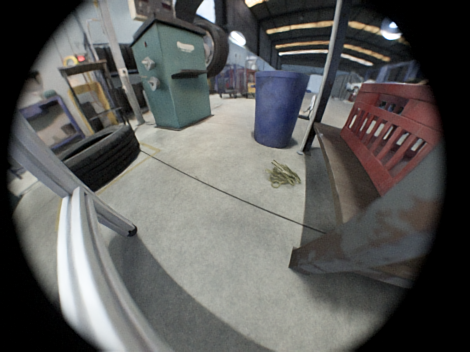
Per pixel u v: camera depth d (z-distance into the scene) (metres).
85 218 0.098
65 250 0.057
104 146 0.396
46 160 0.082
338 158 0.221
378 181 0.138
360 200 0.130
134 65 1.549
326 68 0.277
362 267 0.073
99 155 0.380
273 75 0.367
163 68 0.587
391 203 0.052
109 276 0.066
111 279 0.065
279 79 0.368
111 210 0.206
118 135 0.473
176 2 0.594
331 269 0.111
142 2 0.379
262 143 0.621
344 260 0.084
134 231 0.266
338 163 0.207
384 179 0.125
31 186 0.421
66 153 0.417
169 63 0.588
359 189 0.146
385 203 0.057
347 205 0.129
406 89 0.079
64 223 0.079
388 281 0.063
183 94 0.796
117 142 0.462
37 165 0.073
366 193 0.137
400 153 0.099
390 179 0.112
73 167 0.294
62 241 0.063
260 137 0.609
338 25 0.177
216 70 1.019
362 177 0.167
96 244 0.087
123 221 0.230
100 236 0.102
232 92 2.385
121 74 0.854
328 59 0.255
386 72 3.682
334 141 0.292
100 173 0.394
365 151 0.190
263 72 0.388
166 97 0.749
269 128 0.536
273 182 0.391
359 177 0.168
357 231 0.079
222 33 0.755
